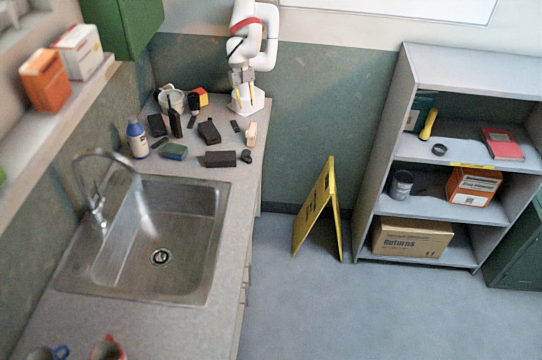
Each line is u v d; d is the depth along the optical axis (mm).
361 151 2167
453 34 1648
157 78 1958
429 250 2229
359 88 1887
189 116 1814
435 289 2255
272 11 1580
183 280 1417
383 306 2171
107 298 1173
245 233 1365
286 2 1624
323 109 1995
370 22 1652
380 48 1731
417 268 2351
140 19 1345
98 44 1173
